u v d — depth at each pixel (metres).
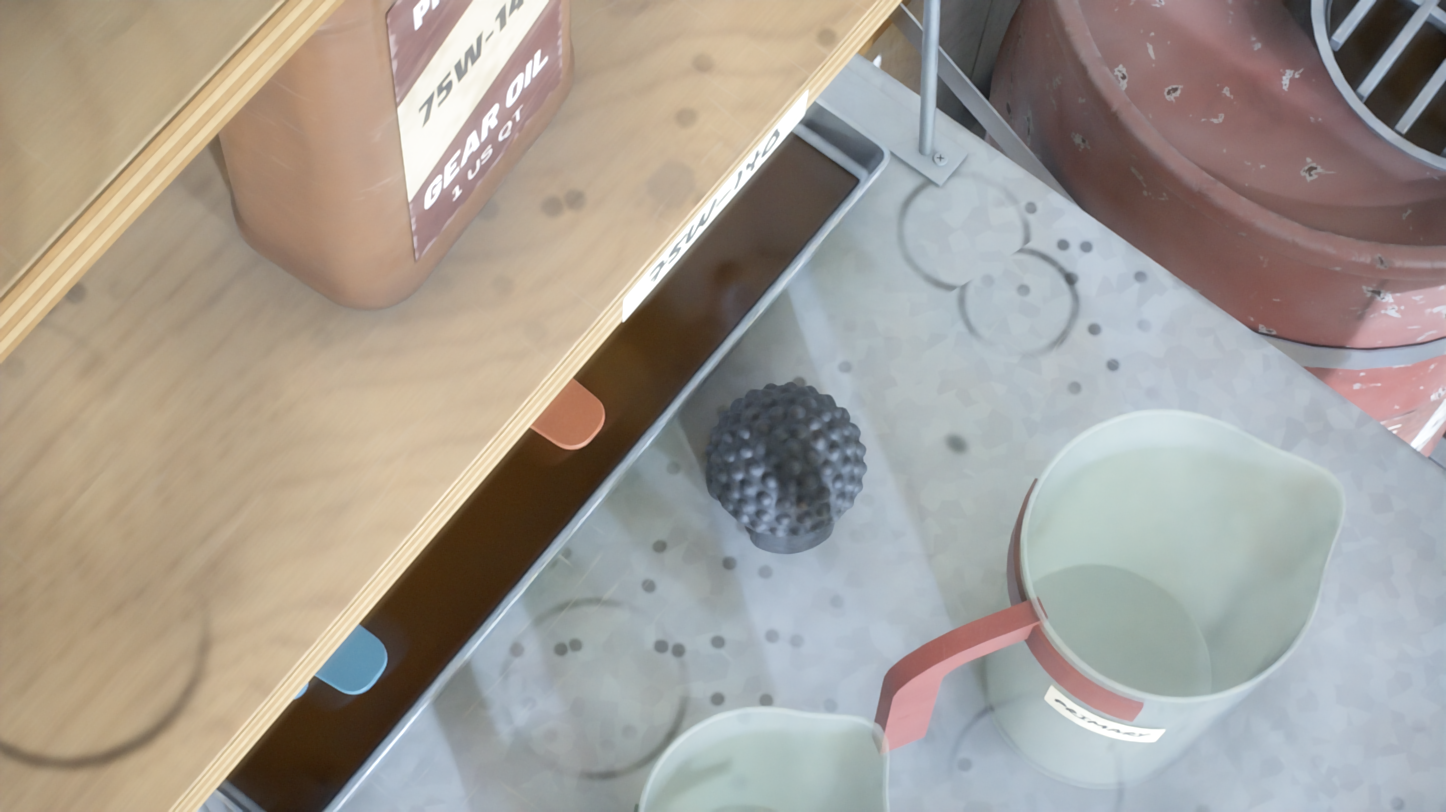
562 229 0.788
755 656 1.197
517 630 1.196
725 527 1.217
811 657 1.198
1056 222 1.278
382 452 0.761
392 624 1.190
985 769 1.183
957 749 1.185
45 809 0.720
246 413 0.763
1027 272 1.268
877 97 1.294
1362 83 1.414
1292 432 1.246
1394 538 1.229
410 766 1.172
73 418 0.760
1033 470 1.233
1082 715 1.076
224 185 0.788
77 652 0.736
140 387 0.764
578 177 0.794
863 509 1.223
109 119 0.461
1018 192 1.283
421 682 1.181
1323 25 1.415
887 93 1.299
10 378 0.764
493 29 0.704
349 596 0.745
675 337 1.244
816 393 1.200
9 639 0.736
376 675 0.914
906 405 1.242
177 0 0.470
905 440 1.236
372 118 0.670
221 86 0.470
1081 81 1.416
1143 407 1.247
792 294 1.259
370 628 1.189
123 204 0.466
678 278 1.255
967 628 1.036
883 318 1.257
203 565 0.747
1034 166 1.526
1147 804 1.180
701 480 1.225
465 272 0.781
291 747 1.168
